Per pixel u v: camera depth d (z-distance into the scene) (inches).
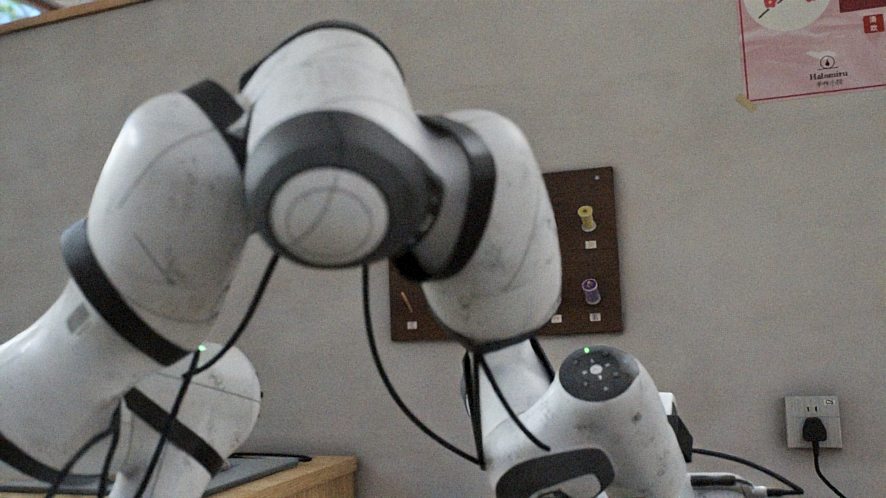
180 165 19.89
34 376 23.27
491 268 22.09
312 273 70.41
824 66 57.42
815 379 55.90
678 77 60.97
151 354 22.94
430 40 68.43
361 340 68.23
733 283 58.34
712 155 59.62
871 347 54.84
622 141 62.04
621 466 29.28
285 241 18.62
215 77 75.85
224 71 75.55
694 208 59.75
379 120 18.98
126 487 26.70
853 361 55.16
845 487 54.64
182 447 26.08
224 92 21.07
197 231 20.80
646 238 60.77
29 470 24.05
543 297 23.46
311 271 70.47
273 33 74.01
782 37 58.58
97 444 24.69
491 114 22.21
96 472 25.72
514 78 65.52
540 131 64.38
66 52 82.73
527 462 28.37
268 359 71.20
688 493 32.18
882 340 54.65
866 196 55.77
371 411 67.35
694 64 60.64
